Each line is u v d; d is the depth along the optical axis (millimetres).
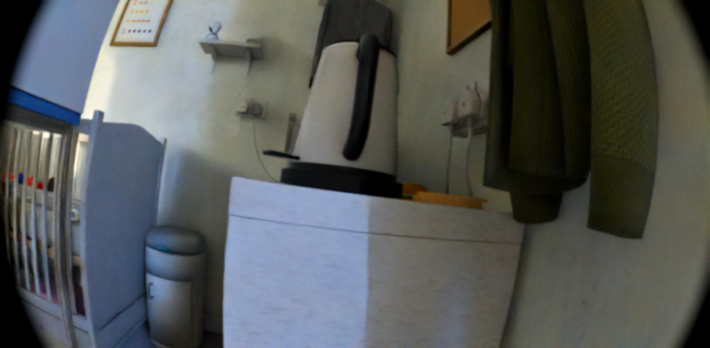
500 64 266
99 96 1278
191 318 1113
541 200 338
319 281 332
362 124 371
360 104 371
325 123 437
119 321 918
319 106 449
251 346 312
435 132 764
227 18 1452
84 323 660
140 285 1115
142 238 1151
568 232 333
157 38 1347
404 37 1104
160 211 1357
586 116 223
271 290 320
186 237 1140
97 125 707
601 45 174
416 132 885
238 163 1454
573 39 218
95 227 750
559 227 350
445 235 365
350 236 341
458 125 567
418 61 936
